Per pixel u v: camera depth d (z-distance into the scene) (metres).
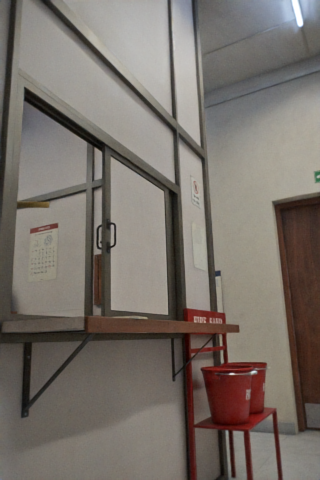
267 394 3.485
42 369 1.203
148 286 1.833
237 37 3.627
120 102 1.864
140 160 1.908
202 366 2.285
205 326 1.568
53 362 1.247
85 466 1.310
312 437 3.211
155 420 1.742
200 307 2.383
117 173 1.730
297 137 3.815
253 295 3.719
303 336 3.618
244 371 1.953
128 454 1.531
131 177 1.835
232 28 3.520
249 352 3.633
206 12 3.337
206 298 2.491
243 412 1.931
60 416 1.242
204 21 3.432
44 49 1.424
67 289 3.173
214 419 1.961
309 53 3.864
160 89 2.309
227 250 3.934
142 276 1.797
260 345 3.597
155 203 2.018
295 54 3.872
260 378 2.214
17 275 3.484
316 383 3.490
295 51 3.831
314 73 3.859
